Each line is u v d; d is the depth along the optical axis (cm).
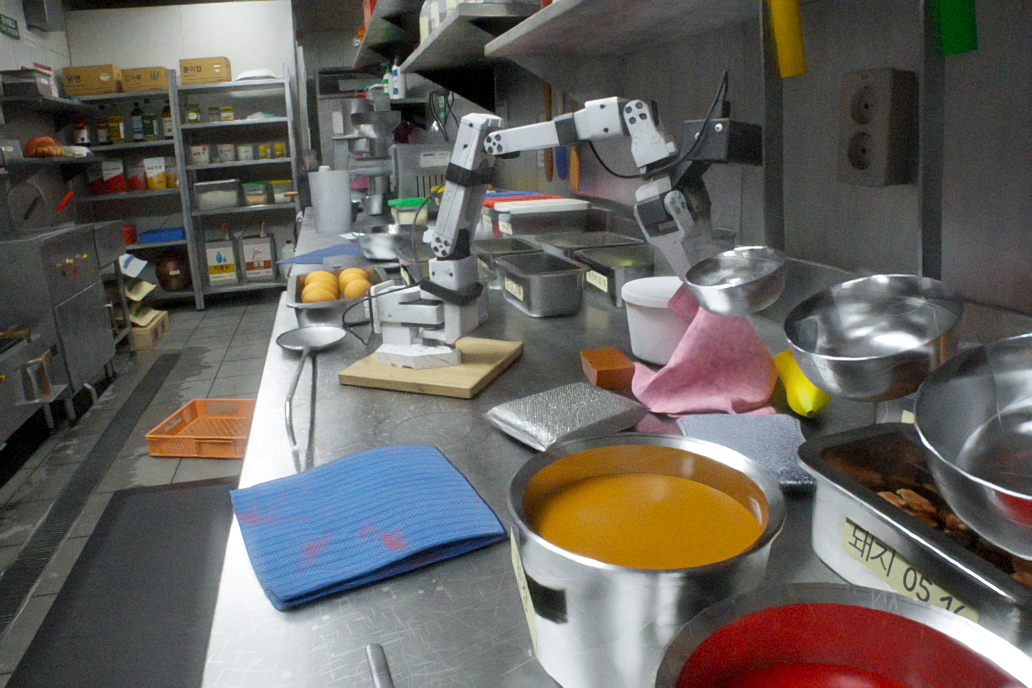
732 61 89.3
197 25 470.9
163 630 147.9
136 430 268.6
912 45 60.3
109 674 133.0
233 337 409.7
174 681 132.0
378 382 66.8
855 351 33.1
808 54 74.8
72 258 285.2
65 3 445.4
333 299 95.3
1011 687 17.4
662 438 34.3
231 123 457.3
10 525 193.4
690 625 20.3
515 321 90.9
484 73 206.2
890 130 61.1
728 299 38.2
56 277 264.9
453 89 204.9
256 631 32.3
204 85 445.1
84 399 306.6
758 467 30.3
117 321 387.6
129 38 459.2
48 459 240.9
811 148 76.9
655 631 24.5
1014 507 17.0
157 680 132.0
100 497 212.1
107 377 330.3
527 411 54.5
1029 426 23.4
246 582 36.3
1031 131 50.1
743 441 46.6
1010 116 51.7
